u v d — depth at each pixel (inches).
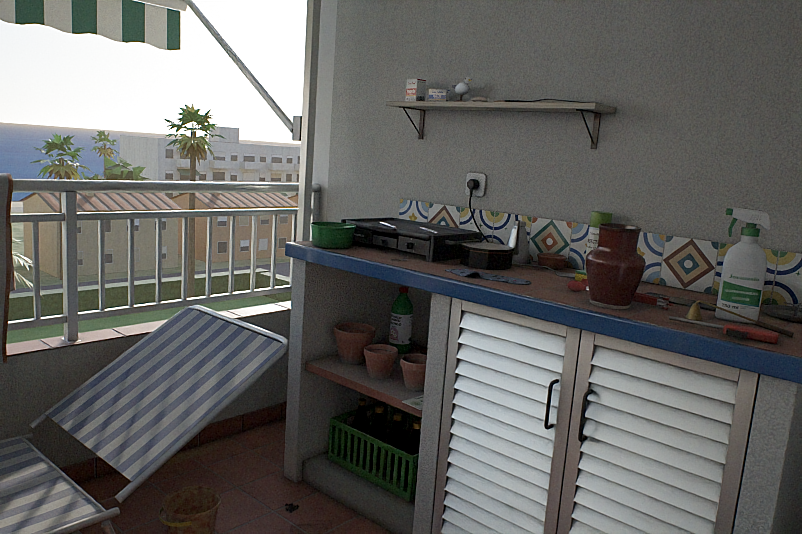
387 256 85.05
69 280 87.23
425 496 78.81
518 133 89.91
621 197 81.12
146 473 66.67
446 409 75.66
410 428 100.38
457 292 71.85
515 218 90.97
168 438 70.03
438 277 73.54
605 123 81.69
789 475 55.97
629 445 61.58
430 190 100.84
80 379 88.85
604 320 60.88
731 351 53.83
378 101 106.40
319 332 94.02
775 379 52.78
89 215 87.99
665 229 77.92
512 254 82.83
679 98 75.65
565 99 84.95
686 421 58.05
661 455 59.69
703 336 55.53
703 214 74.97
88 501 65.76
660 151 77.56
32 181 82.00
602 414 63.23
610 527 63.61
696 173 75.10
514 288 70.16
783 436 52.74
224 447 104.87
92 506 64.95
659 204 78.14
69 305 87.78
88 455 91.48
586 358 63.59
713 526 57.40
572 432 65.24
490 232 93.87
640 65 78.27
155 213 94.91
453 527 76.92
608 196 82.21
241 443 106.69
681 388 57.83
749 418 54.37
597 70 81.81
